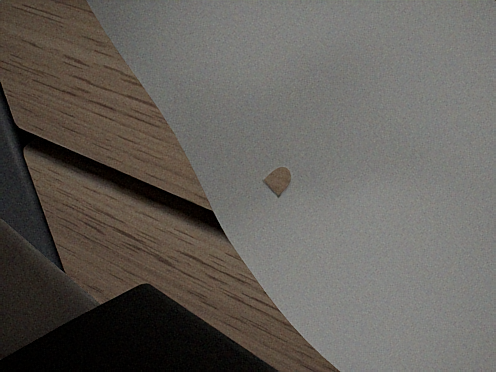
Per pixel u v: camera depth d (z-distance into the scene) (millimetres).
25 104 339
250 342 323
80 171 339
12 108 345
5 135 357
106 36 290
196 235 311
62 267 386
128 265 348
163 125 295
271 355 319
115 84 300
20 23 315
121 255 347
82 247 362
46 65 318
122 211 332
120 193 329
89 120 319
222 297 320
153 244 330
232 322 324
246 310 315
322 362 303
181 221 314
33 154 352
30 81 329
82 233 357
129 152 313
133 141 309
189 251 319
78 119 322
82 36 298
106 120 312
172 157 300
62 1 295
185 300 335
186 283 330
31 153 353
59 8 298
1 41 328
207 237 309
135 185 329
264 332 315
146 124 300
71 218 356
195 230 311
